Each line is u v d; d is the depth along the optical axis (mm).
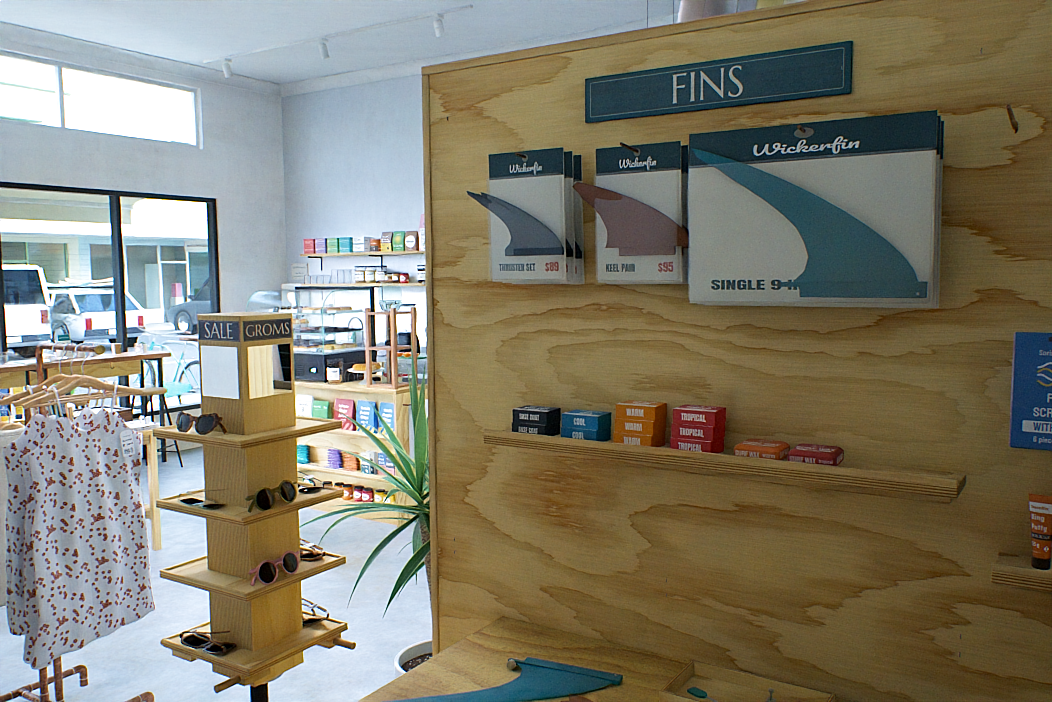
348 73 8604
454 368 1967
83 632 3015
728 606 1662
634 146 1620
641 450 1612
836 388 1523
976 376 1404
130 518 3144
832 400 1528
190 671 3715
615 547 1782
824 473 1437
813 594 1573
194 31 7119
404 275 8299
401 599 4514
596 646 1780
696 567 1690
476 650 1767
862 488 1495
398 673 2969
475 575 1981
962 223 1398
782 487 1588
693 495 1682
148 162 7993
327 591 4638
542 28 7129
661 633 1742
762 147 1460
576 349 1795
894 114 1346
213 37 7304
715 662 1685
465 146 1903
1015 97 1345
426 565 3005
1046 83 1322
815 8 1488
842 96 1480
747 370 1606
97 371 7614
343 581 4787
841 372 1516
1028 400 1295
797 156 1431
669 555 1719
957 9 1378
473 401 1946
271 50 7744
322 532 5702
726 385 1629
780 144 1443
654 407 1623
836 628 1556
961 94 1384
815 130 1411
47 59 7240
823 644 1570
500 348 1896
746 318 1599
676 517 1705
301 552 2181
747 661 1650
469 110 1890
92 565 3041
